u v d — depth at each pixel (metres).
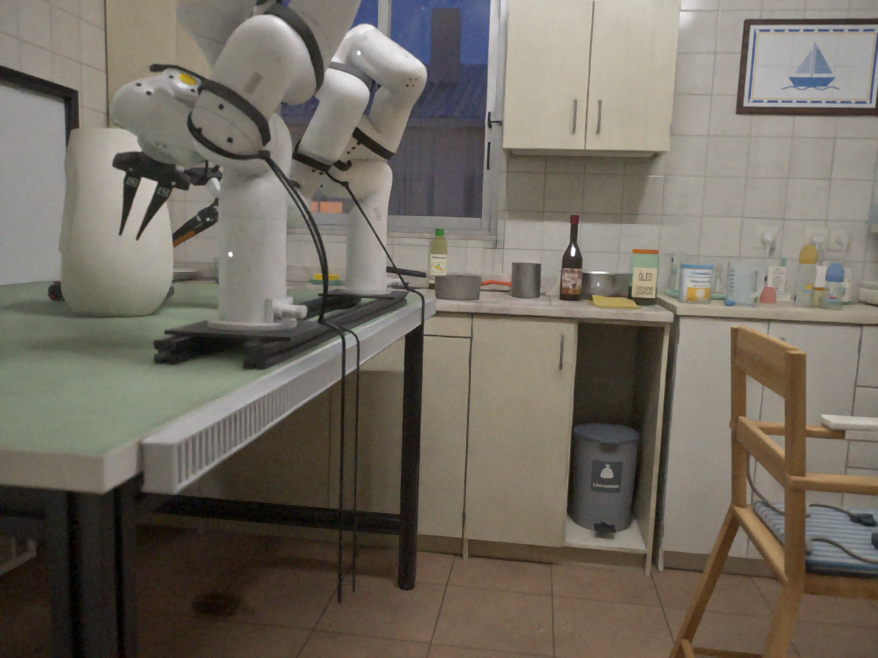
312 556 2.411
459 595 2.184
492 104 2.884
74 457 0.550
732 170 2.685
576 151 2.485
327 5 0.934
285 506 2.256
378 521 2.186
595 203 2.769
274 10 0.888
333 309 1.612
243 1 0.967
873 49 2.551
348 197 1.646
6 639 1.870
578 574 2.349
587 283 2.551
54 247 2.175
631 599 2.197
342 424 1.024
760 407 2.271
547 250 2.819
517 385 2.308
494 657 1.867
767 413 2.259
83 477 0.552
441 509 2.398
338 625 1.993
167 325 1.280
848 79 2.575
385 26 2.864
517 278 2.575
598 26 2.382
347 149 1.536
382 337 1.383
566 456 2.316
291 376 0.884
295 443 2.440
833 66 2.576
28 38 2.249
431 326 2.322
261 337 0.950
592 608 2.135
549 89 2.430
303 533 2.536
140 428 0.623
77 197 1.302
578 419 2.872
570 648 1.921
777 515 1.364
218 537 2.533
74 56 2.470
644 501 2.442
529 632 1.992
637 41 2.372
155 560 2.342
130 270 1.329
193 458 0.634
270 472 2.466
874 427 1.398
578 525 2.512
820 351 2.213
